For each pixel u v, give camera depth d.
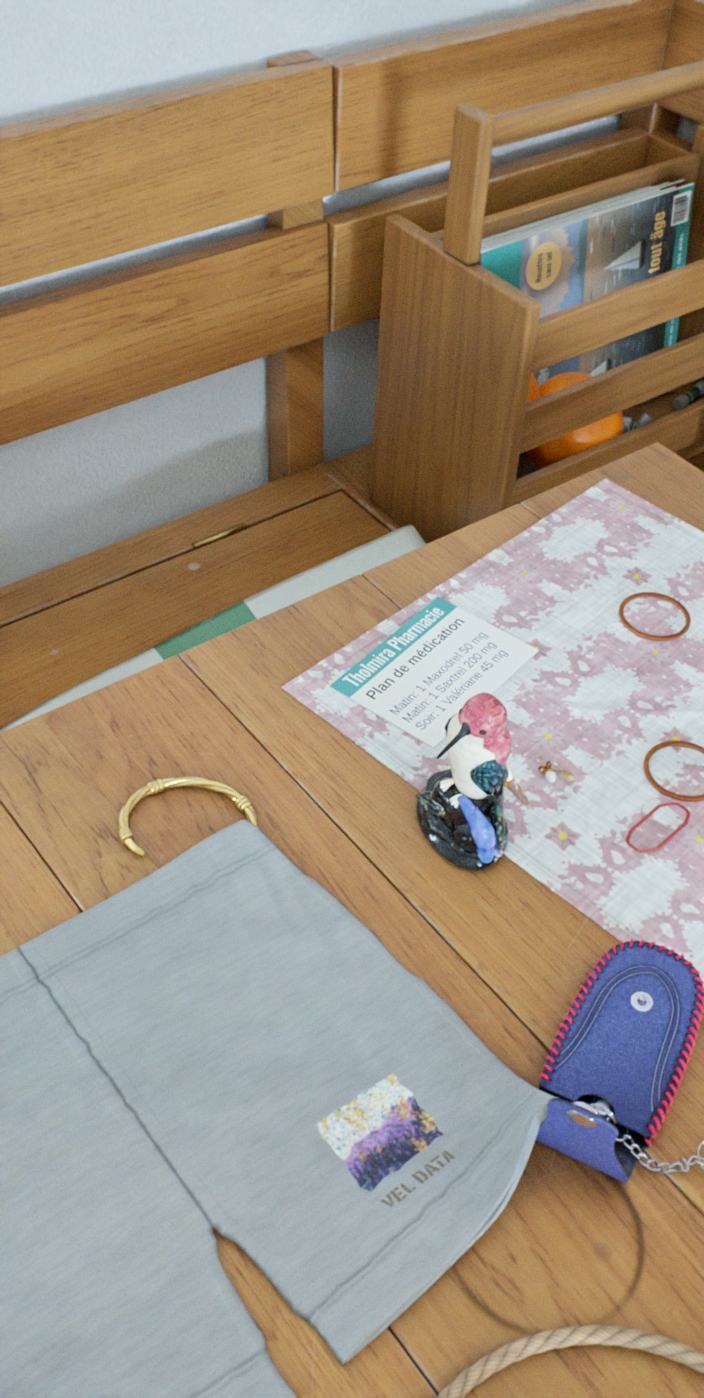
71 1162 0.566
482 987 0.642
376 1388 0.513
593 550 0.884
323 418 1.482
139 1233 0.546
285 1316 0.530
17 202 1.060
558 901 0.681
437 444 1.265
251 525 1.366
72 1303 0.525
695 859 0.703
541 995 0.641
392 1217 0.555
